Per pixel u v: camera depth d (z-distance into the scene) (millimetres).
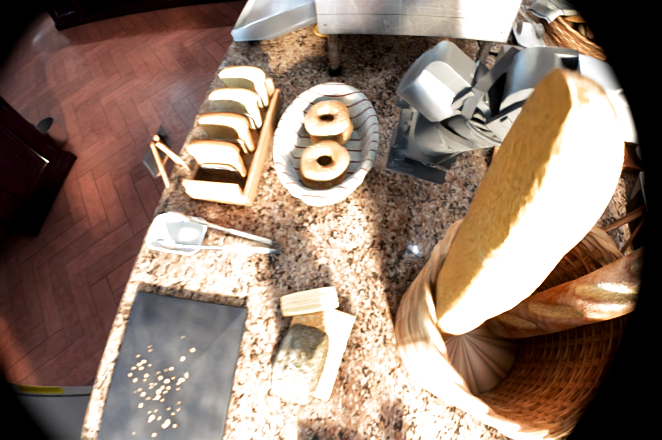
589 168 63
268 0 938
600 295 249
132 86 2388
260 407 473
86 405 934
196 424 463
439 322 258
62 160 2000
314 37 867
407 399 450
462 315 192
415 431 428
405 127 396
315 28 872
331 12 609
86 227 1818
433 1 544
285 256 581
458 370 450
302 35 879
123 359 524
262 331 526
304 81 787
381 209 597
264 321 533
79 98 2455
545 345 383
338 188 542
